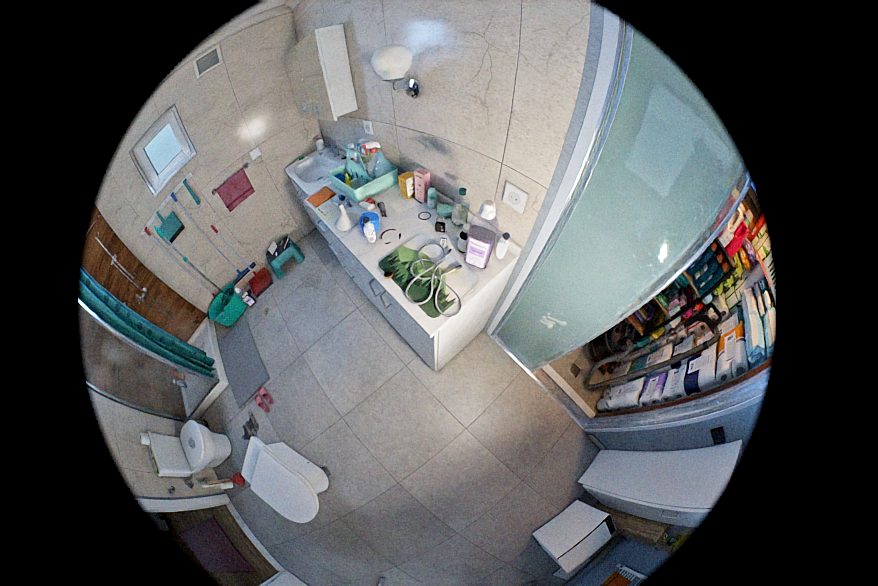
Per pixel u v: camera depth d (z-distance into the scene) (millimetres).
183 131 440
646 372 891
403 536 961
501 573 706
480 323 1346
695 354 543
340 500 1088
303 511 718
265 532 804
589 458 1121
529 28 156
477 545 896
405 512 1064
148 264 743
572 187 483
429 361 1300
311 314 1740
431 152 823
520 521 965
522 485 1111
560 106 321
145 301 799
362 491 1135
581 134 341
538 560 721
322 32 326
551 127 393
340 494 1112
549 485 1078
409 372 1522
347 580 664
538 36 167
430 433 1333
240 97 625
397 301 793
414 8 206
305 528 921
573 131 353
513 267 939
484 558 820
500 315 1309
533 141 472
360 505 1080
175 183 659
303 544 826
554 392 1393
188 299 1341
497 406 1392
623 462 789
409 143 871
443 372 1515
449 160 788
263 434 1277
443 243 897
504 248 784
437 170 887
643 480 504
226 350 1587
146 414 541
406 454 1270
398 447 1292
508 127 494
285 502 729
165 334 863
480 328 1510
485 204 581
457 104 539
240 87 549
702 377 380
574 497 985
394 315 1196
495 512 1030
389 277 822
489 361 1535
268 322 1719
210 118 558
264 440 1255
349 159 1018
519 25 160
